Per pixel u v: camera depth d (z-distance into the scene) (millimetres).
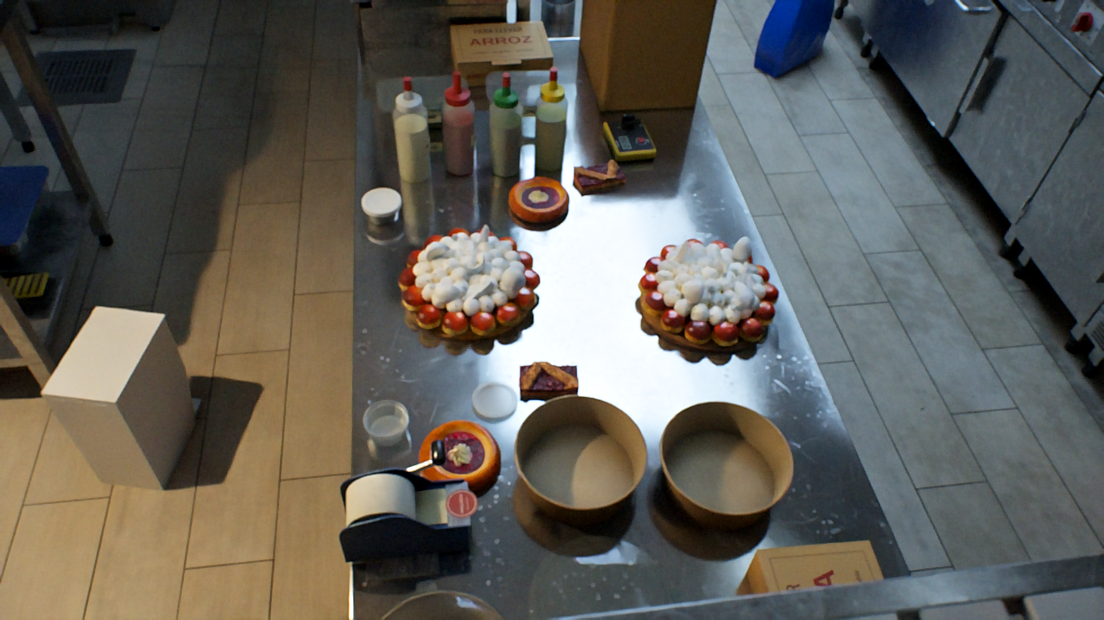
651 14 1608
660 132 1720
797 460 1215
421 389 1269
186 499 2100
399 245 1470
